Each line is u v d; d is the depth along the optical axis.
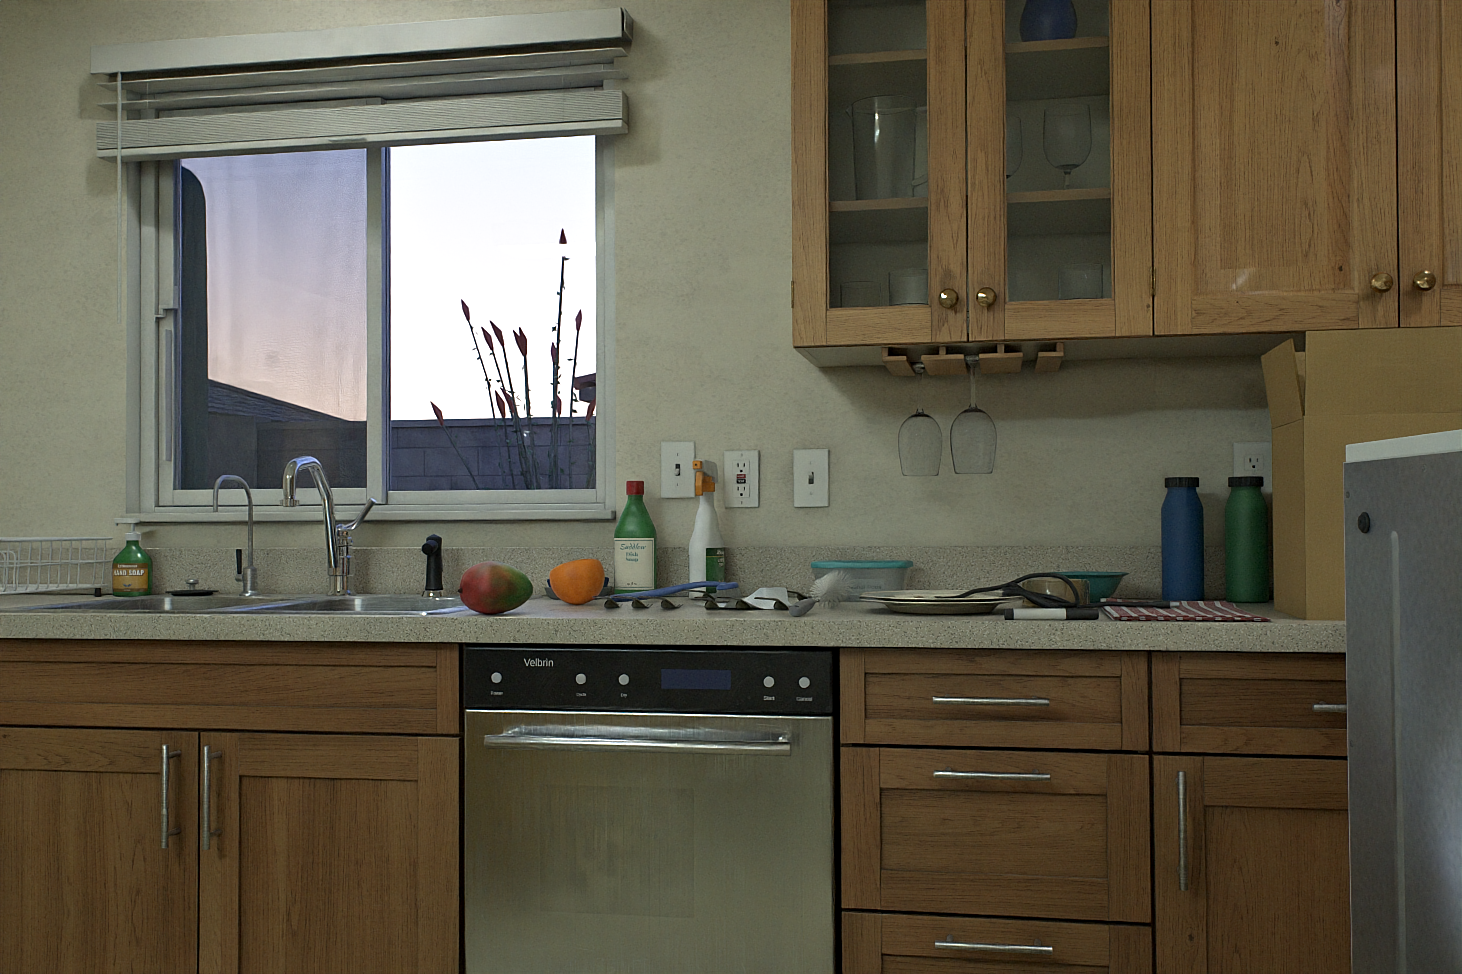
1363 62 2.290
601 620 2.186
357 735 2.292
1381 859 1.535
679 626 2.163
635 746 2.134
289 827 2.318
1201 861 2.042
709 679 2.172
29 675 2.413
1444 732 1.388
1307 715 2.026
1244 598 2.489
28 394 3.103
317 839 2.309
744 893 2.160
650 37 2.853
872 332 2.431
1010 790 2.094
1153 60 2.352
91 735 2.381
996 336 2.391
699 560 2.675
